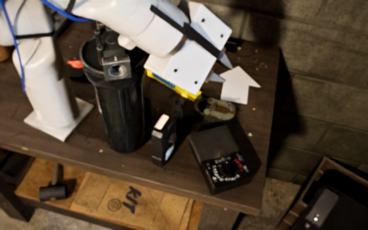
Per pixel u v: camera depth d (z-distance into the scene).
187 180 0.731
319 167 1.352
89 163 0.743
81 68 0.893
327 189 1.195
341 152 1.354
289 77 1.120
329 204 1.194
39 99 0.702
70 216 1.323
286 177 1.602
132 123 0.672
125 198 1.269
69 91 0.736
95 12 0.388
